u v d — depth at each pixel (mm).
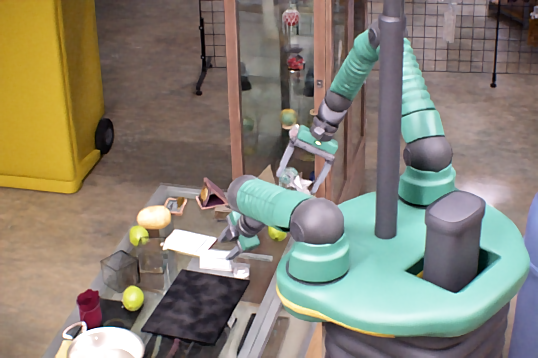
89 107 5296
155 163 5427
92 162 5325
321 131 2577
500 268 2055
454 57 6640
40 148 5045
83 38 5120
